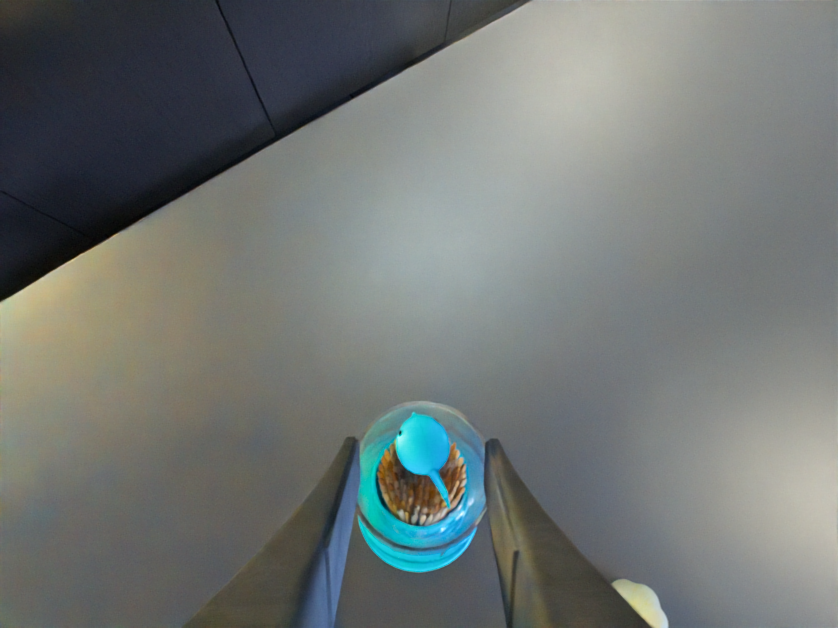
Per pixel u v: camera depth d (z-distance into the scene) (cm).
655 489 41.5
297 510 13.5
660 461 41.8
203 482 39.9
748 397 42.9
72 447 39.7
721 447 42.2
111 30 63.9
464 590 39.7
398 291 42.7
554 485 41.1
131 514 39.3
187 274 42.0
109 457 39.7
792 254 44.8
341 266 42.7
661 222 44.6
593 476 41.4
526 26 46.6
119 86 72.4
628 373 42.7
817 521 41.7
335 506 13.9
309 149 44.0
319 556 11.9
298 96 99.2
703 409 42.6
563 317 43.0
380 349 41.9
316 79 97.7
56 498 39.1
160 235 42.3
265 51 83.2
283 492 40.0
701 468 41.9
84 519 39.0
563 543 12.2
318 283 42.4
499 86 45.6
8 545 38.5
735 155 45.9
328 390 41.3
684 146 45.7
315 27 84.9
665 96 46.3
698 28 47.5
